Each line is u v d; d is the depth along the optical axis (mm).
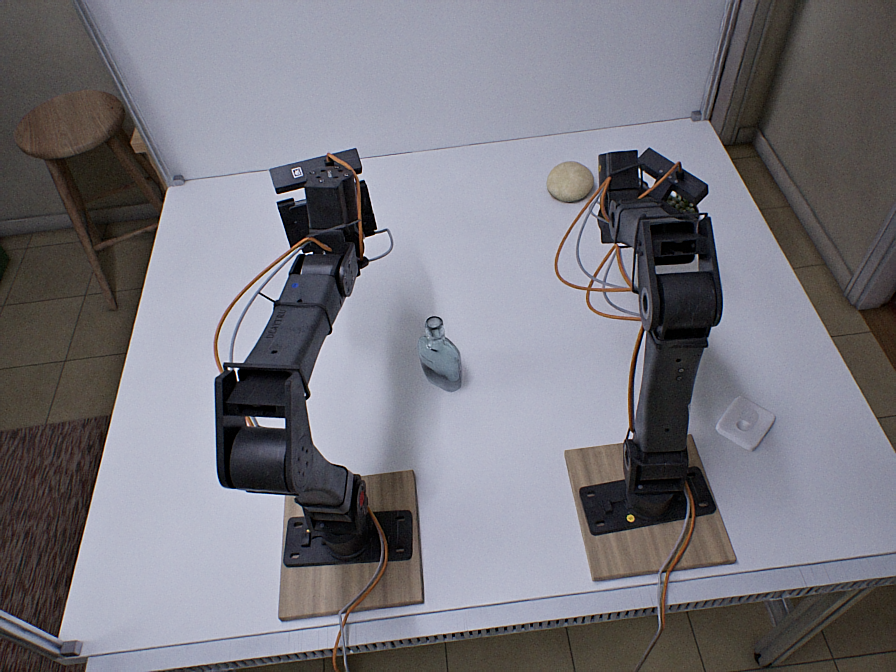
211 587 1014
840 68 2139
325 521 962
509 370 1214
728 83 2592
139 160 2405
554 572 991
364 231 1005
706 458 1083
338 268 826
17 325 2436
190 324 1336
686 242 808
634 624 1674
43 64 2223
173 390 1241
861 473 1049
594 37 1438
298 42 1382
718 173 1493
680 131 1592
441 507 1065
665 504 971
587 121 1601
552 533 1027
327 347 1276
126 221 2741
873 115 2010
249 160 1590
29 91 2290
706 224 769
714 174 1492
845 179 2186
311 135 1554
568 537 1021
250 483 675
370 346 1270
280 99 1476
